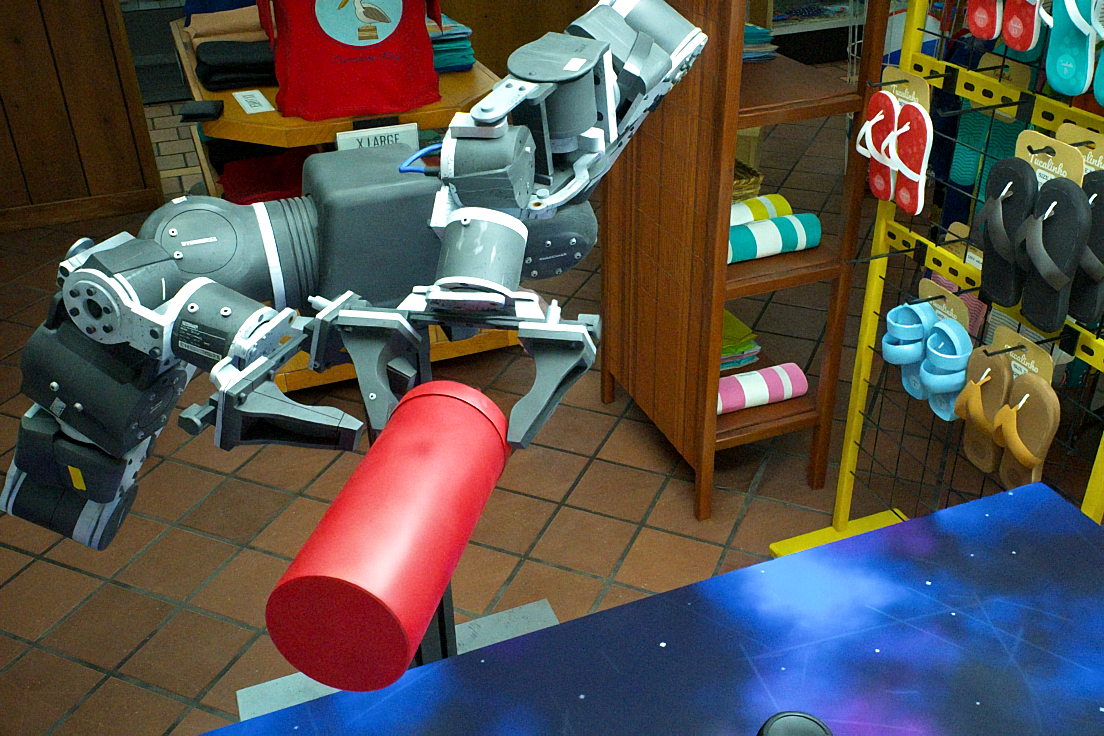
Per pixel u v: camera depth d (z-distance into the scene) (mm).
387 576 514
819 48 5802
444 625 1190
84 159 3976
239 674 2058
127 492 818
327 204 872
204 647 2122
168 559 2354
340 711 999
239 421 626
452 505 578
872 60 2001
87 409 732
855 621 1088
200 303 675
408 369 702
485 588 2250
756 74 2185
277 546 2384
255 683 2037
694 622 1090
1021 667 1032
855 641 1064
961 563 1162
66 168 3968
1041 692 1005
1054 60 1412
